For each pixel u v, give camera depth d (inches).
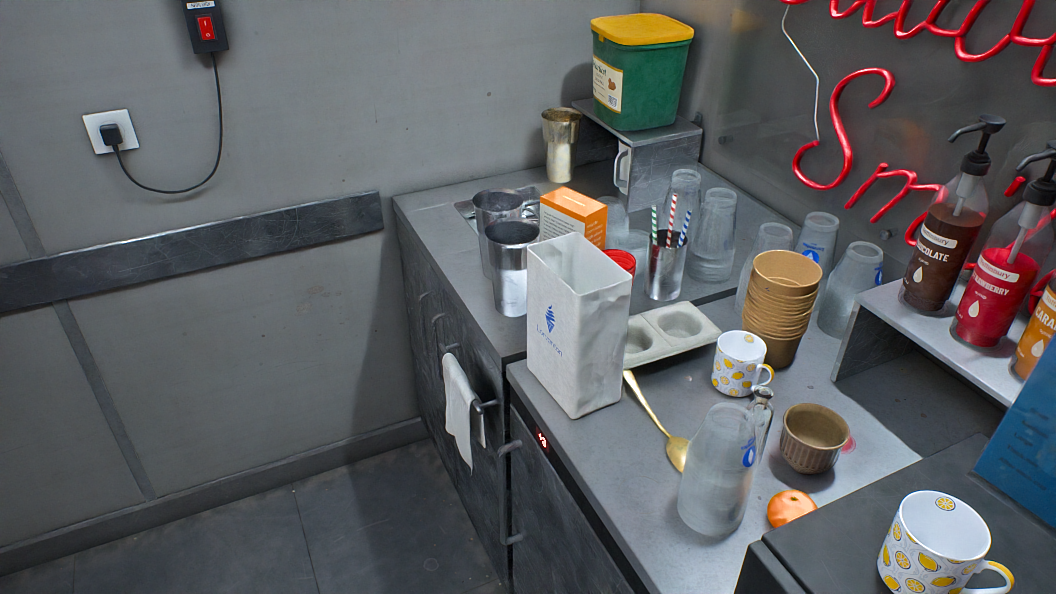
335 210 69.28
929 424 45.40
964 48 41.79
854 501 31.33
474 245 63.54
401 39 63.84
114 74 55.45
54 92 54.29
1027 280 37.08
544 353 46.63
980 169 38.01
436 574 75.28
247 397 76.74
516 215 55.43
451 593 73.47
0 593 72.87
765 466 42.56
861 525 30.28
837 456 40.53
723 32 62.15
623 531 38.78
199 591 73.42
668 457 43.16
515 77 70.68
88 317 64.62
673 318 53.03
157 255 63.97
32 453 69.17
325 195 68.52
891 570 27.32
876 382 48.70
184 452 76.91
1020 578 28.12
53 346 64.59
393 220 73.18
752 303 48.10
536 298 45.31
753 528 38.92
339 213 69.63
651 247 54.68
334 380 80.64
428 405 81.45
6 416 66.06
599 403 46.15
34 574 74.77
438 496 83.77
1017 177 40.58
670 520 39.37
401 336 81.51
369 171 69.20
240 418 77.78
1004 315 38.39
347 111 65.15
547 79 72.34
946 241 39.99
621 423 45.51
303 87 62.32
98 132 56.77
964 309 39.86
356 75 63.79
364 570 75.63
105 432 71.48
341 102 64.48
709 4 62.89
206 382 73.57
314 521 80.76
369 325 78.77
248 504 82.65
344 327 77.46
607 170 76.37
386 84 65.41
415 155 70.43
